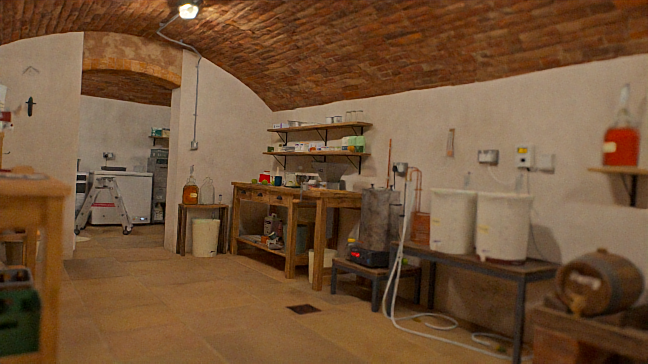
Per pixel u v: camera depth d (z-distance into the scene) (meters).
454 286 3.371
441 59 3.308
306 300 3.551
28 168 2.469
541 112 2.873
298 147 5.009
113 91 7.234
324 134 4.806
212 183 5.329
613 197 2.516
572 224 2.692
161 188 7.399
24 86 4.205
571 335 2.141
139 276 3.993
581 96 2.676
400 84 3.817
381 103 4.097
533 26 2.651
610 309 2.070
